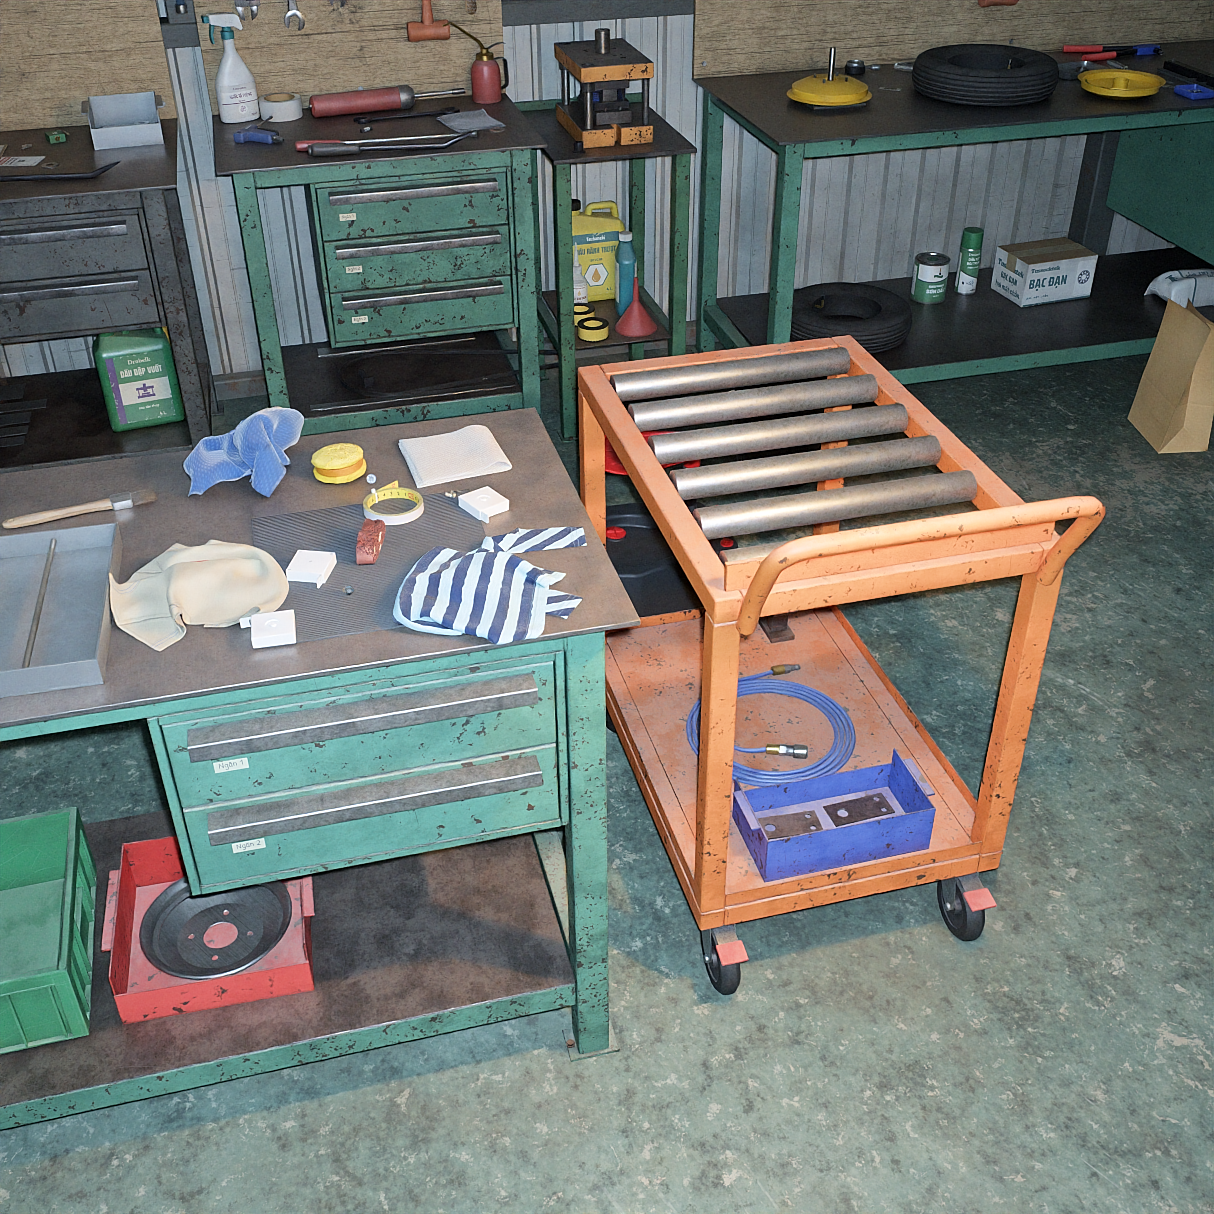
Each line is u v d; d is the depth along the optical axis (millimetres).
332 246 3339
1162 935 2283
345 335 3474
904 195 4335
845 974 2222
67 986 1860
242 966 1979
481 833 1788
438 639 1577
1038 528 1842
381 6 3521
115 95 3435
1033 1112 2003
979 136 3458
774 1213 1875
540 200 4059
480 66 3581
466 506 1812
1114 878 2394
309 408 3618
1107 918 2316
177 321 3265
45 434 3508
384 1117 2009
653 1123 1995
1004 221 4480
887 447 2073
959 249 4495
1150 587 3163
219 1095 2044
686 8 3741
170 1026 1942
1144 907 2336
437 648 1562
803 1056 2090
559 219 3461
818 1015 2154
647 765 2361
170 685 1510
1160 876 2396
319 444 1991
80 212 3077
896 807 2260
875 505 1963
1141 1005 2163
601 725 1728
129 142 3317
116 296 3199
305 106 3609
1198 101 3563
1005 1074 2059
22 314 3167
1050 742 2703
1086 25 4046
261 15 3461
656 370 2313
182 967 2015
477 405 3680
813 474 2049
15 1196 1910
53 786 2629
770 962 2245
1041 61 3570
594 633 1643
